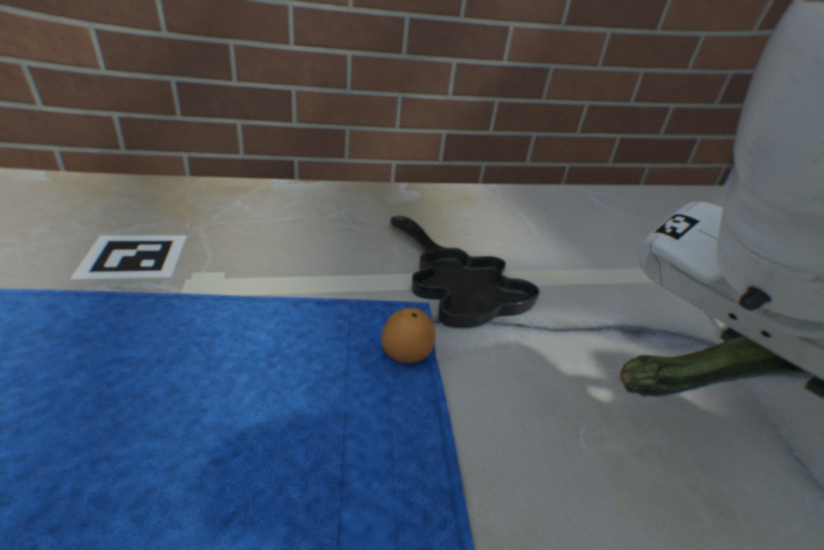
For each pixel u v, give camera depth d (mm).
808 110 195
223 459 351
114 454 348
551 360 480
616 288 606
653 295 600
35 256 545
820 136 197
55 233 588
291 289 537
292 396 404
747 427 435
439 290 538
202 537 307
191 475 339
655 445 406
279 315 490
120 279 524
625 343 515
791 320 315
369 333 480
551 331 519
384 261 606
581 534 336
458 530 324
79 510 317
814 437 437
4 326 446
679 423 429
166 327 461
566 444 396
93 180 715
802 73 191
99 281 518
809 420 453
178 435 364
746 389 475
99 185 704
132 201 674
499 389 439
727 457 405
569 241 702
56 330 446
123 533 306
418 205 759
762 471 399
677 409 443
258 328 471
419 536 318
